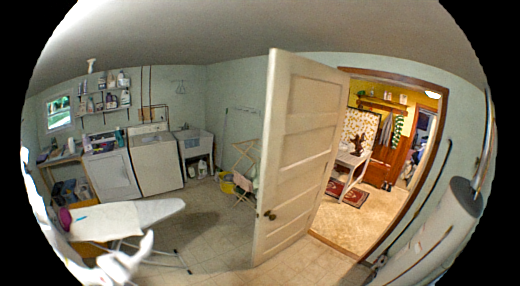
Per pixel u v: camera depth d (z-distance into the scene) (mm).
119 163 1766
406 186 2709
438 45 301
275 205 1089
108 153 1642
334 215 2133
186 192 2486
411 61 733
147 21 536
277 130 831
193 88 2917
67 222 425
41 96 755
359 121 2820
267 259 1419
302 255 1487
